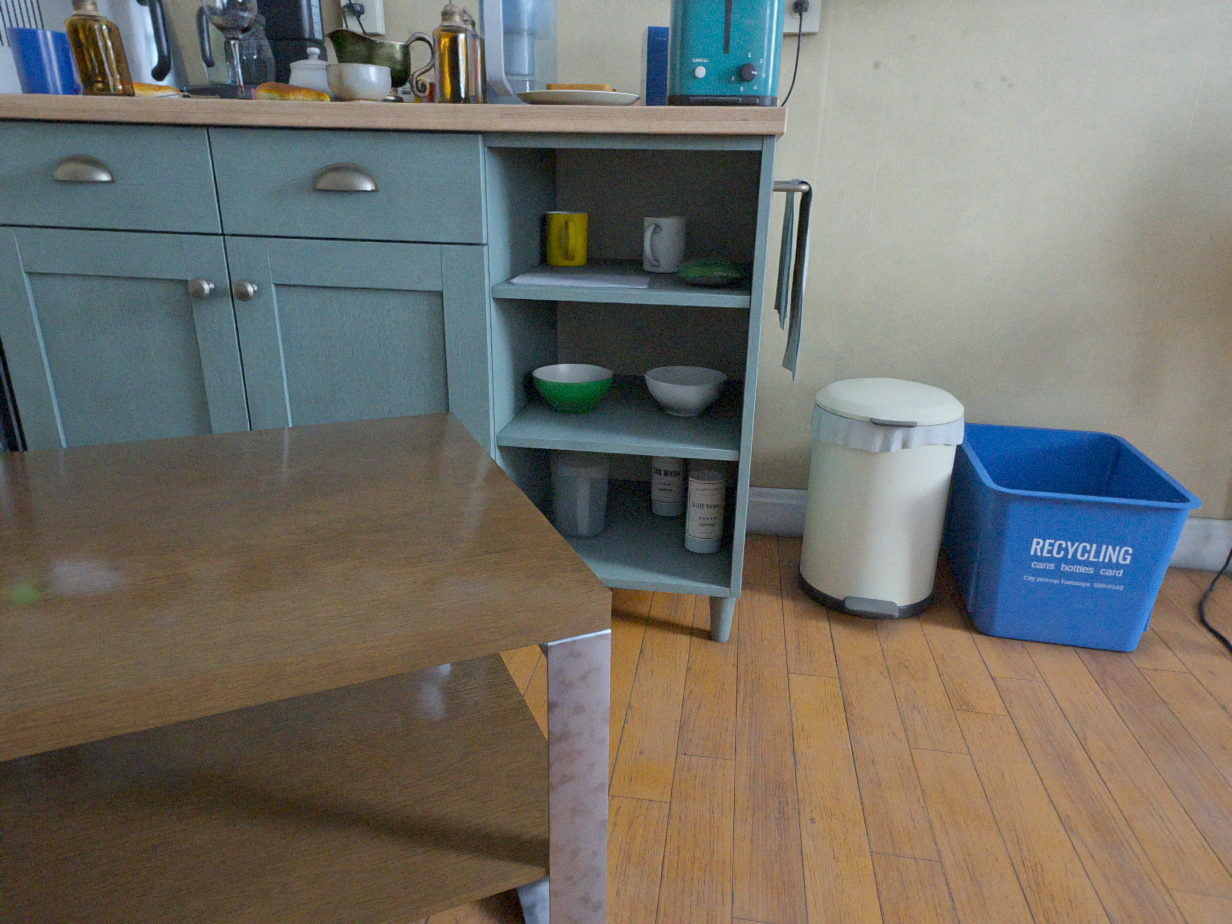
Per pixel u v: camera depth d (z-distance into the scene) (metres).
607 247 1.733
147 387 1.444
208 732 0.974
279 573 0.743
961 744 1.229
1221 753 1.228
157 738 0.963
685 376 1.597
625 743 1.214
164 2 1.553
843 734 1.244
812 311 1.749
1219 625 1.572
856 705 1.311
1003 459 1.760
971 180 1.625
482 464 1.020
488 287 1.302
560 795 0.768
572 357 1.822
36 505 0.879
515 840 0.825
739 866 1.007
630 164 1.672
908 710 1.303
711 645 1.466
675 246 1.489
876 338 1.748
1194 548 1.778
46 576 0.732
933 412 1.445
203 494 0.914
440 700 1.035
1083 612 1.457
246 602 0.694
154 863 0.796
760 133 1.140
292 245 1.313
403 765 0.924
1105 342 1.686
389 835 0.829
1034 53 1.542
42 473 0.966
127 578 0.730
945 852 1.036
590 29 1.638
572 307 1.785
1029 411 1.751
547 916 0.920
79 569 0.745
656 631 1.507
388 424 1.169
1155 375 1.693
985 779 1.161
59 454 1.028
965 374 1.746
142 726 0.594
